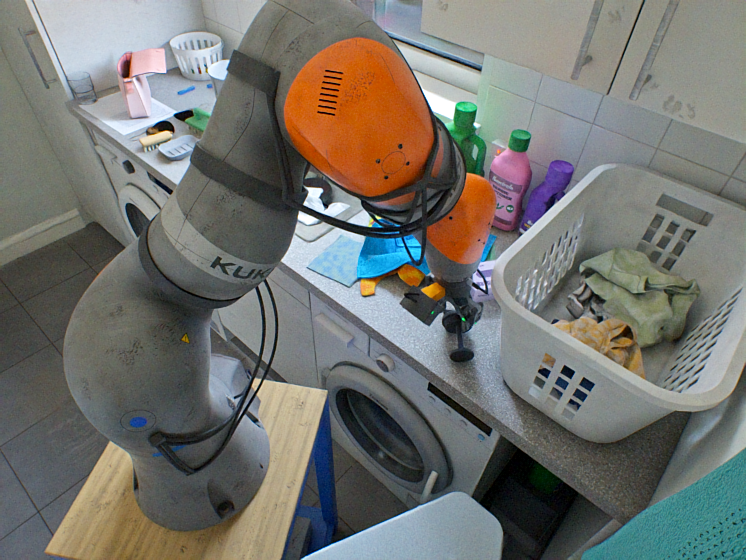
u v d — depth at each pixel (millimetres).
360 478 1740
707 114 682
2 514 1605
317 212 493
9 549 1535
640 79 676
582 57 713
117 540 794
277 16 425
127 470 874
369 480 1736
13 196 2291
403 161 422
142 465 714
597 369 705
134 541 794
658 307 1002
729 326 828
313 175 1761
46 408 1876
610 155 1138
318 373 1552
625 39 701
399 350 1039
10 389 1926
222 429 708
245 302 1669
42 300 2251
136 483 836
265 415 961
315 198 1580
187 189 480
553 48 775
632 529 407
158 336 562
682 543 308
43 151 2291
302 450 914
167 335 568
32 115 2183
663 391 668
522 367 880
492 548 777
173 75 1903
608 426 822
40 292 2285
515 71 1186
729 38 622
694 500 324
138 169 1666
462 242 765
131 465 881
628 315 1019
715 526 270
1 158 2176
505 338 882
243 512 833
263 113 458
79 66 1697
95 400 539
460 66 1464
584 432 879
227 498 829
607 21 704
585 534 1083
